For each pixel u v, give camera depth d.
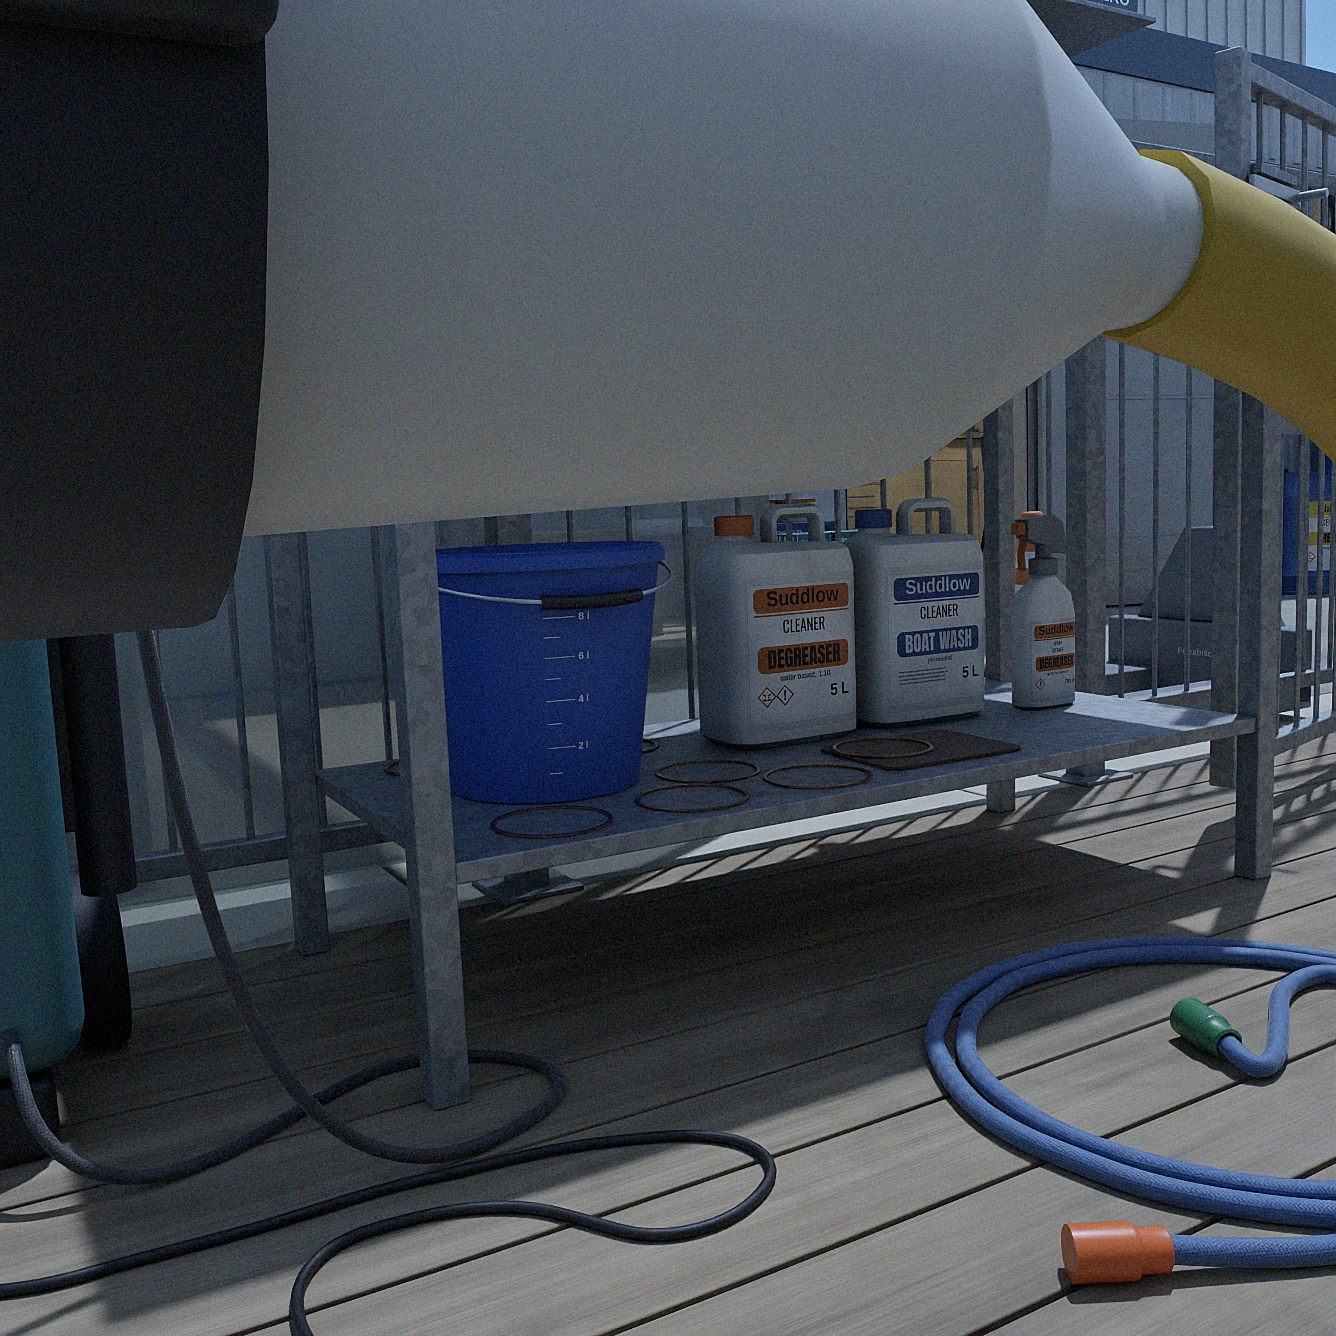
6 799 1.008
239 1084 1.197
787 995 1.362
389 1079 1.194
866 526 1.674
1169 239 0.161
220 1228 0.948
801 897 1.694
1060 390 5.328
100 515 0.088
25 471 0.082
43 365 0.078
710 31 0.103
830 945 1.509
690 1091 1.148
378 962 1.508
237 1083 1.197
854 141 0.111
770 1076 1.172
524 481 0.118
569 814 1.281
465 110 0.092
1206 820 1.993
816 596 1.579
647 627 1.375
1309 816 1.996
